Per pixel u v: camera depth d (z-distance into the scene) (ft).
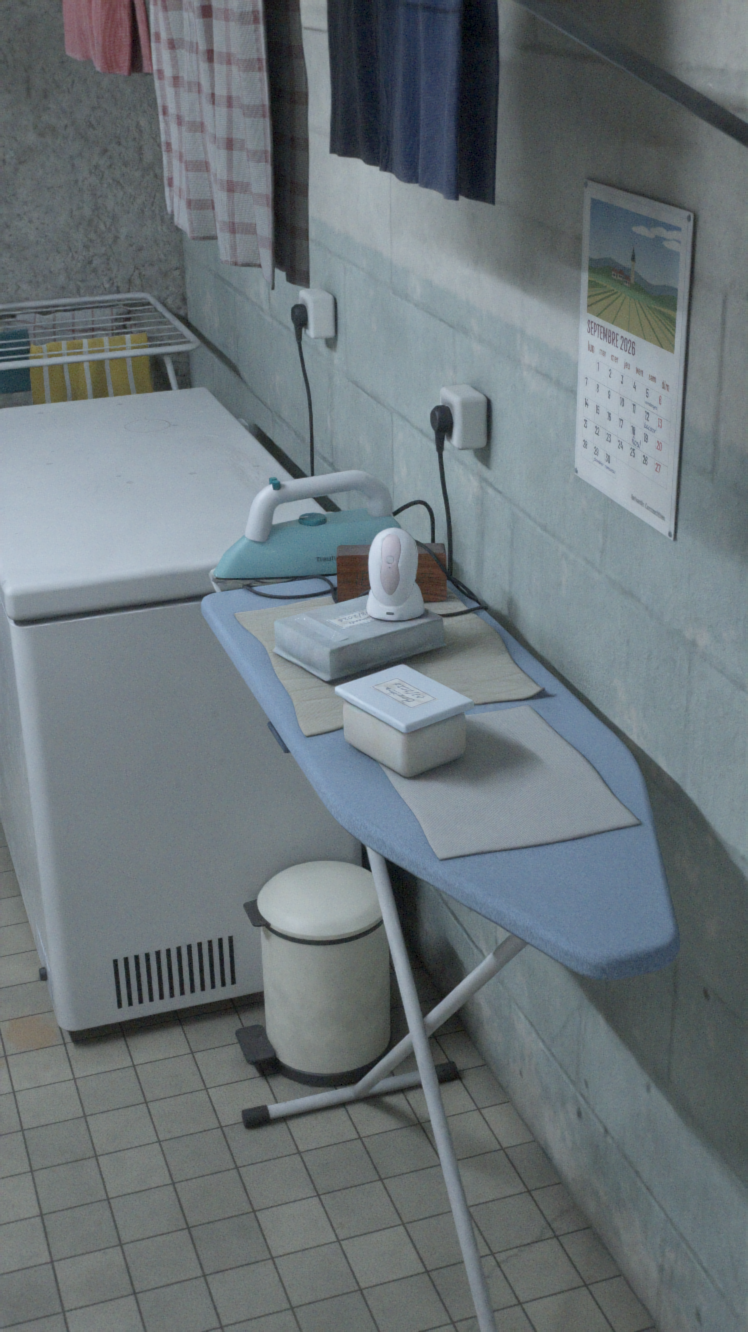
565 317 6.675
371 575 6.882
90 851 8.770
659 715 6.399
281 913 8.624
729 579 5.722
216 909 9.172
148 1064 9.136
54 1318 7.496
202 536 8.662
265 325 11.136
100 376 11.794
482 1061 9.111
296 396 10.660
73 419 10.676
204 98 4.791
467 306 7.658
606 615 6.715
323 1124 8.663
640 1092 7.149
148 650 8.419
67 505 9.148
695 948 6.411
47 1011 9.590
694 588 5.973
